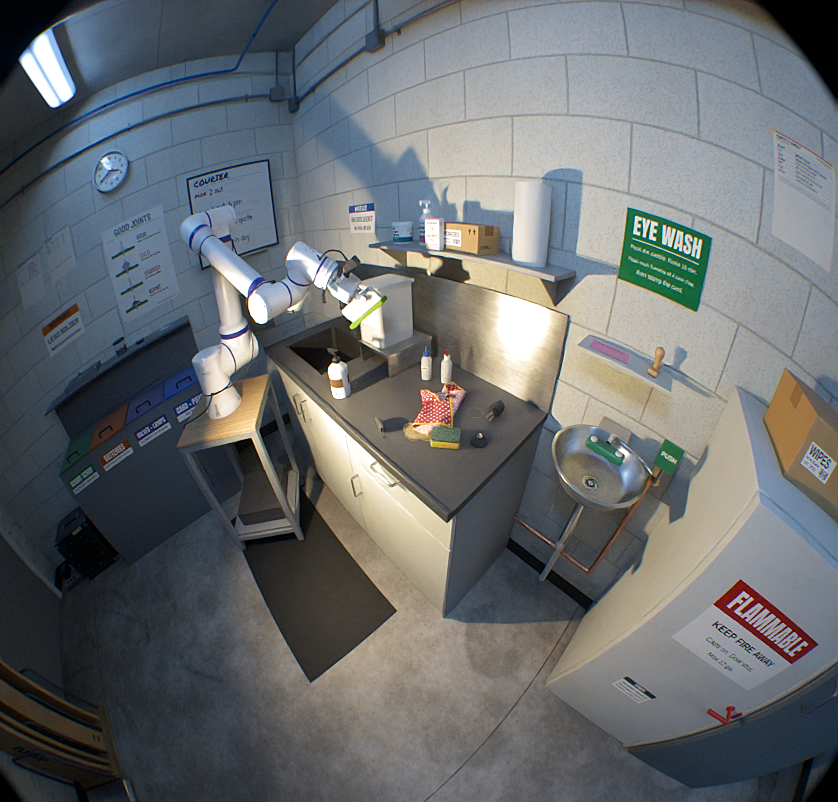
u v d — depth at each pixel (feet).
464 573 3.992
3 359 1.714
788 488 0.760
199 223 2.699
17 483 2.456
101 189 2.425
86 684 2.171
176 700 2.877
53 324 2.716
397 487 3.413
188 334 5.442
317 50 3.063
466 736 3.033
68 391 3.192
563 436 2.779
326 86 3.502
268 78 3.650
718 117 0.674
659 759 1.678
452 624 4.410
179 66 2.097
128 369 4.567
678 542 1.818
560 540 3.165
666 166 1.348
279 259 6.358
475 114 2.368
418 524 3.408
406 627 4.407
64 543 3.348
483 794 2.311
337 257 5.735
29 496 2.812
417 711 3.373
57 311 2.718
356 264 2.943
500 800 2.198
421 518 3.275
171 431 4.828
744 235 1.058
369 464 3.784
